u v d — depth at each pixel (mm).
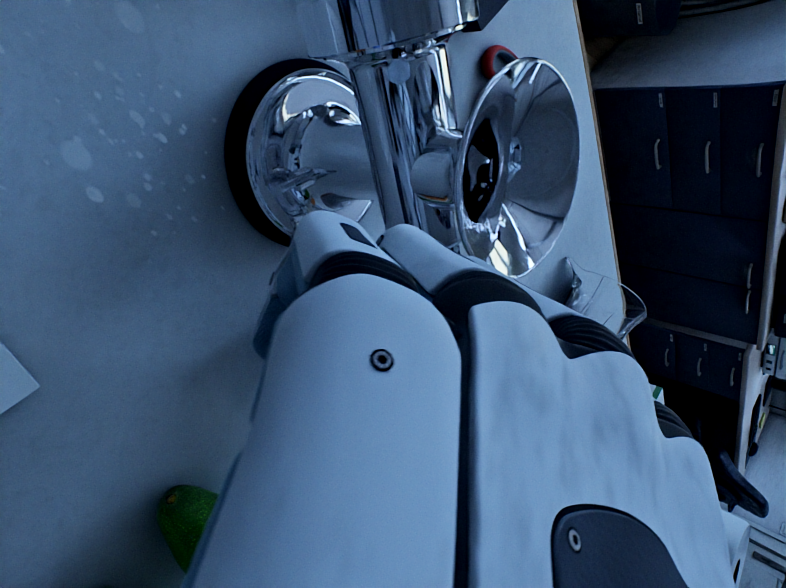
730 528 530
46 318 273
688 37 2189
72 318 283
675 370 3033
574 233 673
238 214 338
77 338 287
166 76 289
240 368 365
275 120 318
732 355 2651
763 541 3223
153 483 338
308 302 55
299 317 55
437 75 251
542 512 50
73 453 297
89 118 267
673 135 2074
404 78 234
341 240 72
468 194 286
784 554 3159
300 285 73
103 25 262
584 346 76
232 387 364
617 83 2133
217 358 351
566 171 274
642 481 64
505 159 273
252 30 318
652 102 2037
